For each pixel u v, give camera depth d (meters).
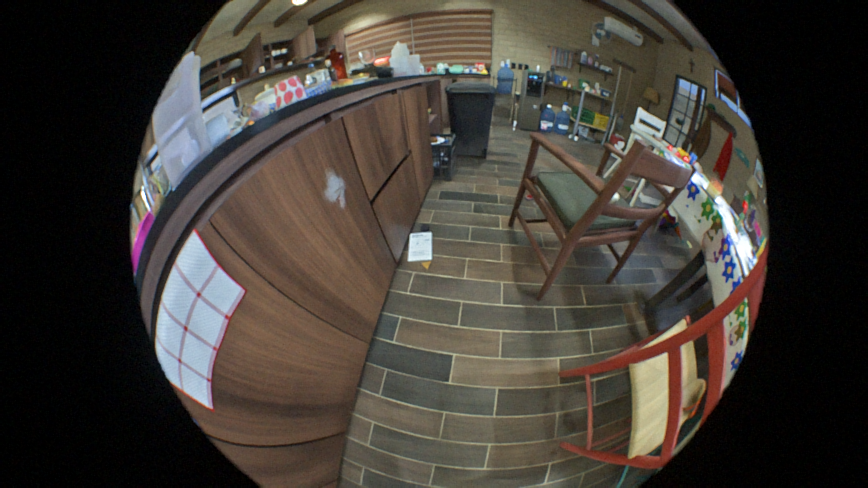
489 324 0.808
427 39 2.124
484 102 1.481
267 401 0.164
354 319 0.578
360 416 0.496
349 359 0.522
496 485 0.253
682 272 0.456
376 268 0.743
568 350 0.669
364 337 0.638
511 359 0.684
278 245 0.289
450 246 1.147
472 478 0.297
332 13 1.498
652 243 1.041
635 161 0.299
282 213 0.295
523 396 0.558
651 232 1.126
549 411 0.487
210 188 0.127
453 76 2.239
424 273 1.021
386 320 0.832
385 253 0.821
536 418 0.476
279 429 0.146
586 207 0.667
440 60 2.404
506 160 1.952
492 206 1.398
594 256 1.025
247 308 0.200
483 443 0.427
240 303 0.186
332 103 0.370
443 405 0.559
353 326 0.569
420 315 0.853
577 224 0.559
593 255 1.032
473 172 1.767
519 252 1.092
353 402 0.538
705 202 0.258
